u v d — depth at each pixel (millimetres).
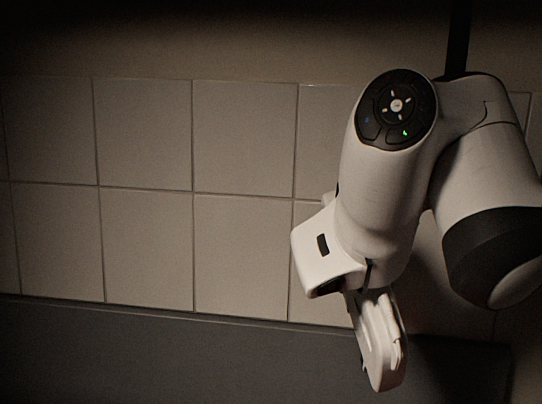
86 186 1084
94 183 1077
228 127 999
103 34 994
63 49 1014
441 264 1004
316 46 937
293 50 945
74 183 1084
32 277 1165
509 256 603
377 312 777
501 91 652
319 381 1101
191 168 1034
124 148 1045
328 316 1074
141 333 1140
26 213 1123
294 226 1032
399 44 913
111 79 1010
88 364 1186
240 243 1061
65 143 1063
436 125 607
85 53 1010
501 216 603
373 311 778
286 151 993
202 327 1111
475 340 1036
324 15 920
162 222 1076
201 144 1017
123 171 1059
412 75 618
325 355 1082
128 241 1101
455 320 1031
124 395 1194
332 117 961
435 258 1003
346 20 916
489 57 895
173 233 1079
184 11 957
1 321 1193
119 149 1047
